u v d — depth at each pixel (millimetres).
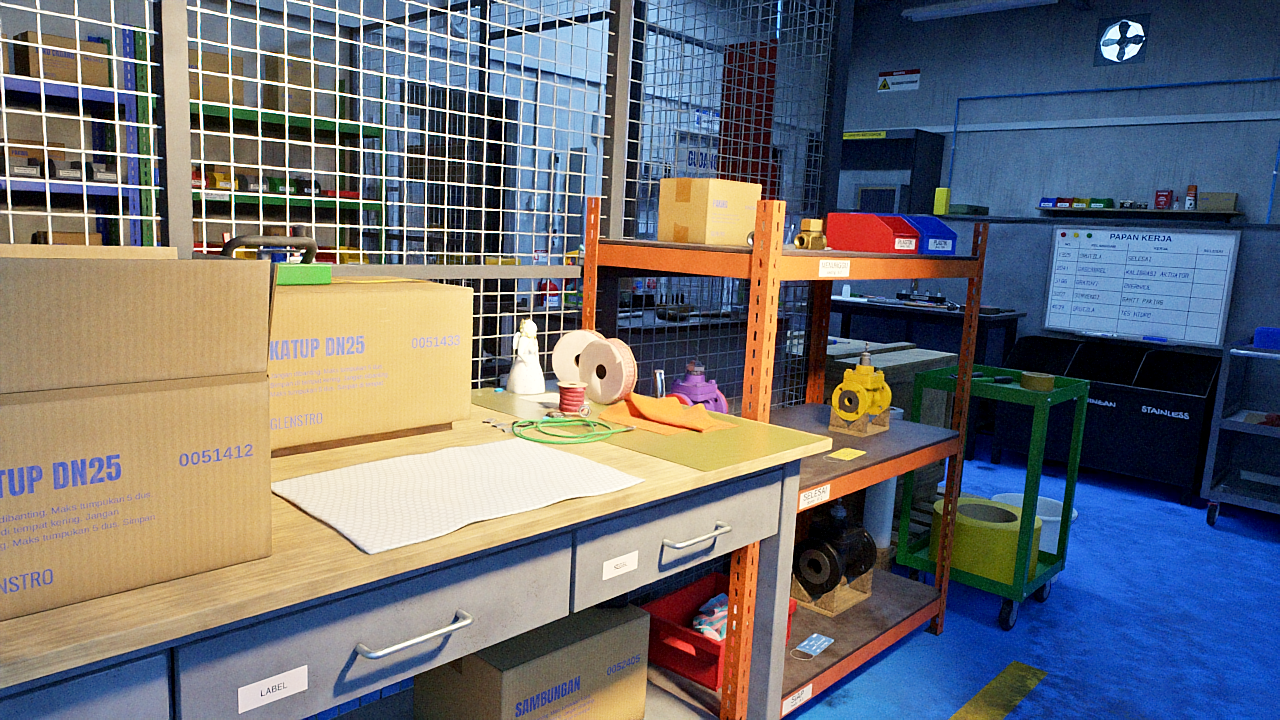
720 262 1855
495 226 7121
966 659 2592
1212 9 6762
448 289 1485
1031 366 5225
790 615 2305
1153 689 2470
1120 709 2353
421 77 5406
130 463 831
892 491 3061
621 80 2157
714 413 1823
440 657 1091
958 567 2882
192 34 4420
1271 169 6586
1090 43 7368
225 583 878
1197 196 6926
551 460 1386
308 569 923
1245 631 2889
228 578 890
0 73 1267
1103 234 4894
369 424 1411
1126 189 7268
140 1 4229
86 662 751
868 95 8797
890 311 5261
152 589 856
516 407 1781
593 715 1718
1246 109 6663
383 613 1019
